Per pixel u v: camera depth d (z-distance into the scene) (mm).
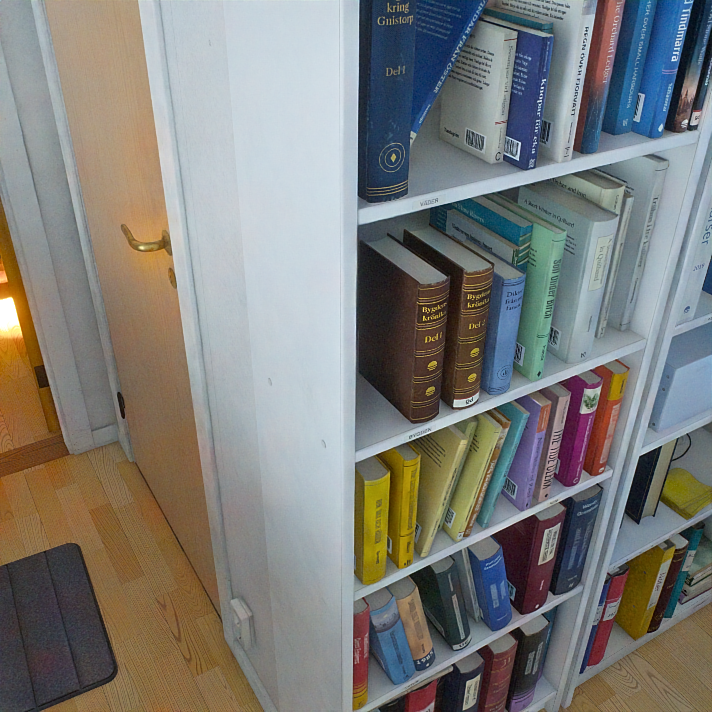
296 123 857
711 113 1066
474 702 1608
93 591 2134
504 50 887
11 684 1895
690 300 1284
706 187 1144
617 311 1276
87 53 1588
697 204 1163
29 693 1879
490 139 948
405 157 848
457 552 1394
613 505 1516
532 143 925
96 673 1922
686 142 1073
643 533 1699
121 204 1706
